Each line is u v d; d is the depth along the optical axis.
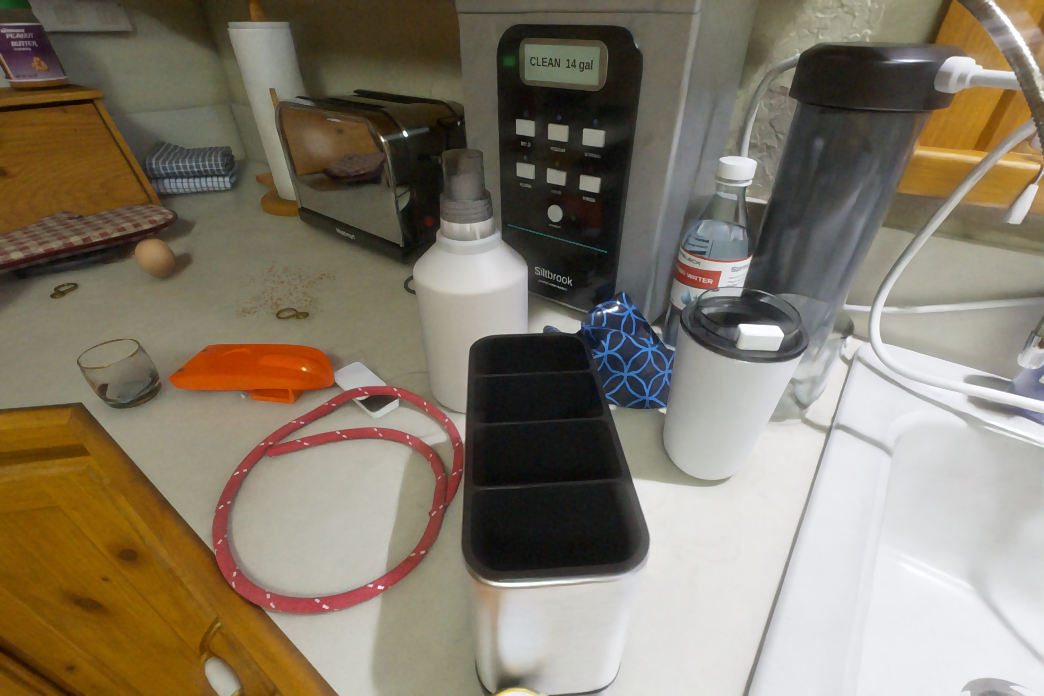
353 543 0.342
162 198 0.976
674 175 0.451
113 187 0.857
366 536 0.347
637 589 0.206
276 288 0.659
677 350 0.347
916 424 0.440
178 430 0.434
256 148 1.193
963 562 0.488
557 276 0.579
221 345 0.495
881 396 0.459
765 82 0.492
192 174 0.977
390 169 0.628
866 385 0.472
